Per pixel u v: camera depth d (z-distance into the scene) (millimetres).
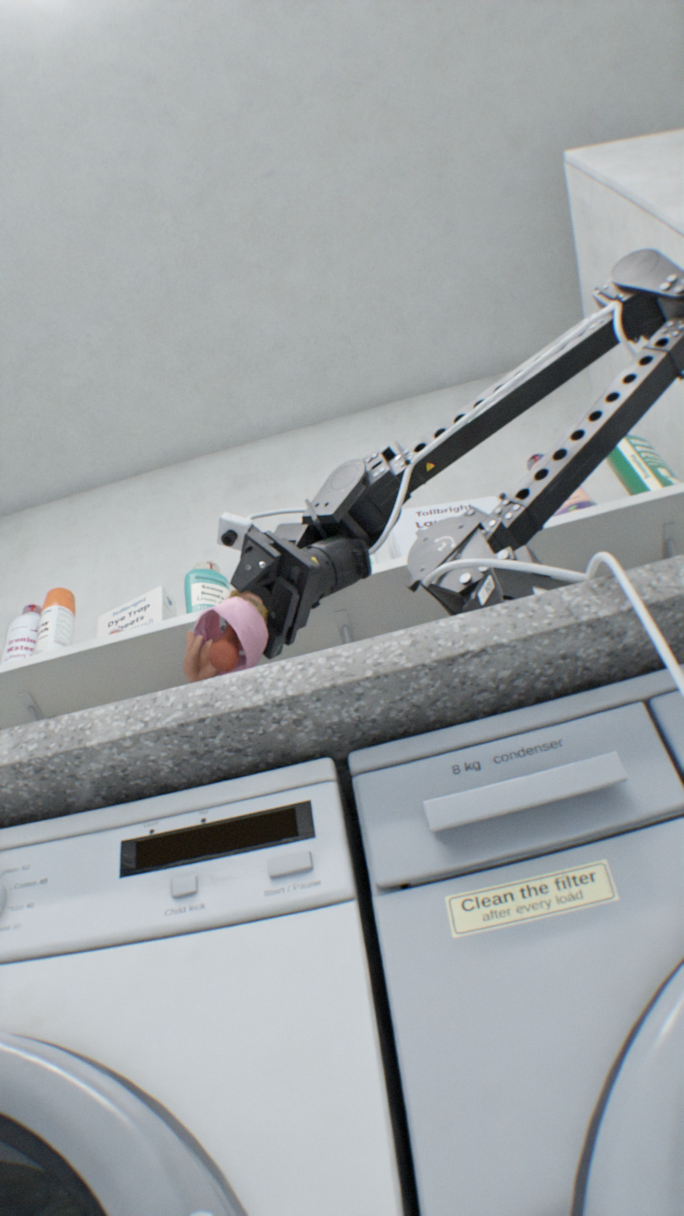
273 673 667
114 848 651
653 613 603
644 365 810
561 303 1946
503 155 1721
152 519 2062
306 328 1990
